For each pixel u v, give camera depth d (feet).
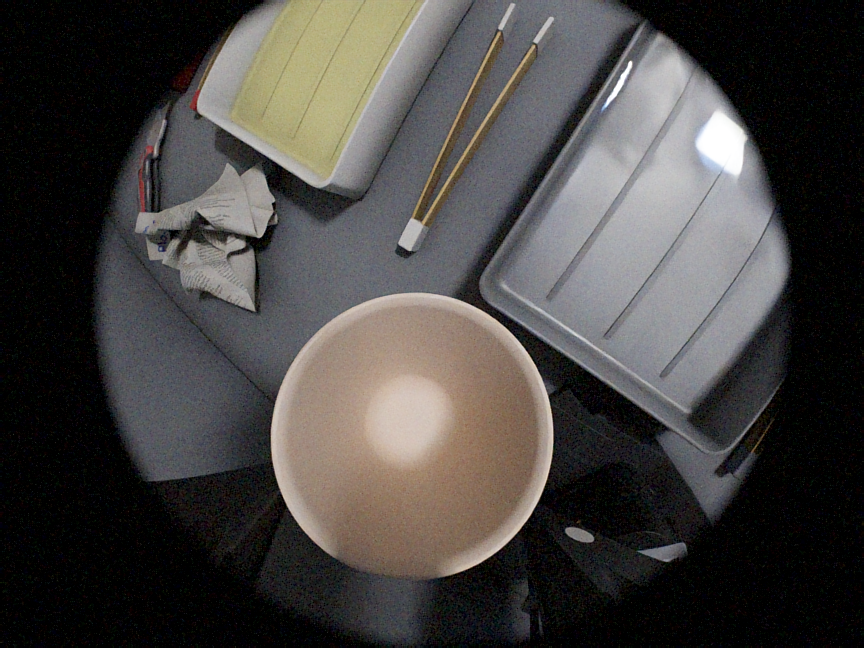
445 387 0.539
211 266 0.854
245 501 0.206
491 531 0.258
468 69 0.661
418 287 0.776
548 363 0.706
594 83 0.590
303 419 0.298
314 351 0.290
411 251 0.767
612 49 0.565
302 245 0.864
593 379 0.648
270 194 0.830
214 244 0.905
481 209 0.701
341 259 0.832
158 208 1.046
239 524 0.177
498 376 0.361
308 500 0.252
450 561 0.239
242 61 0.761
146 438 0.639
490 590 0.789
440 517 0.320
